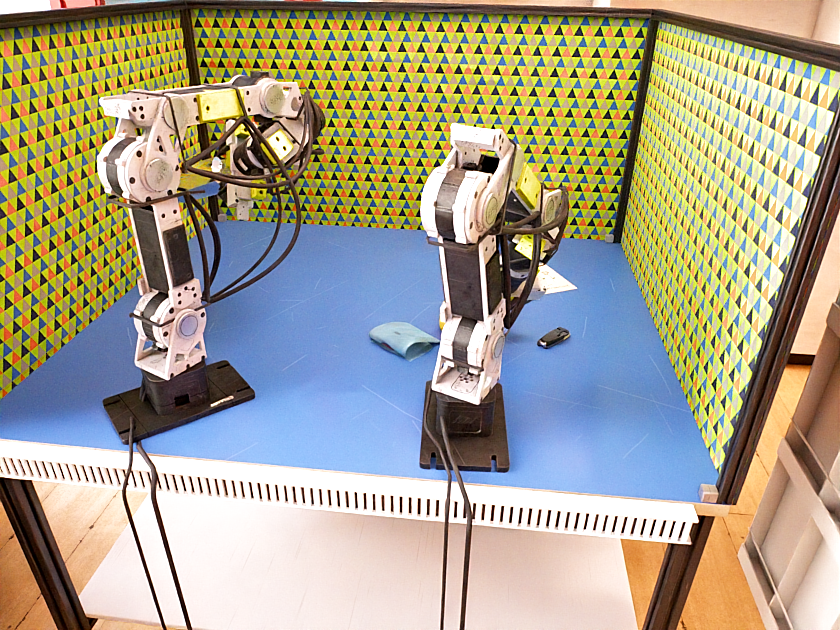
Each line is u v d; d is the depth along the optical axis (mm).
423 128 1586
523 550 1361
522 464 900
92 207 1222
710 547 1666
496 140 735
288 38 1517
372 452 918
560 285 1420
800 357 2454
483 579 1294
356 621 1205
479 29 1460
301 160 1039
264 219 1757
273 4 1469
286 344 1181
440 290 1392
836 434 946
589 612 1228
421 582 1285
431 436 896
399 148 1617
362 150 1631
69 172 1147
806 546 974
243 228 1712
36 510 1053
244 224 1740
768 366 727
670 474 885
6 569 1569
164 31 1436
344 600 1245
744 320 834
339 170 1664
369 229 1718
